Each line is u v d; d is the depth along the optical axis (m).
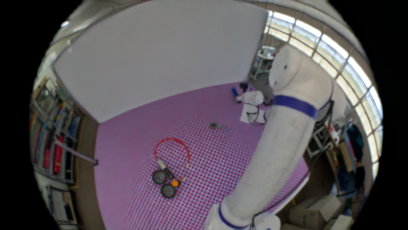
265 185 0.201
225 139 0.766
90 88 0.467
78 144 1.329
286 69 0.147
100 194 0.449
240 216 0.239
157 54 0.584
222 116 0.872
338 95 0.103
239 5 0.371
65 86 0.254
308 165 1.363
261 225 0.260
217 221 0.287
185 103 0.933
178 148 0.717
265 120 0.639
